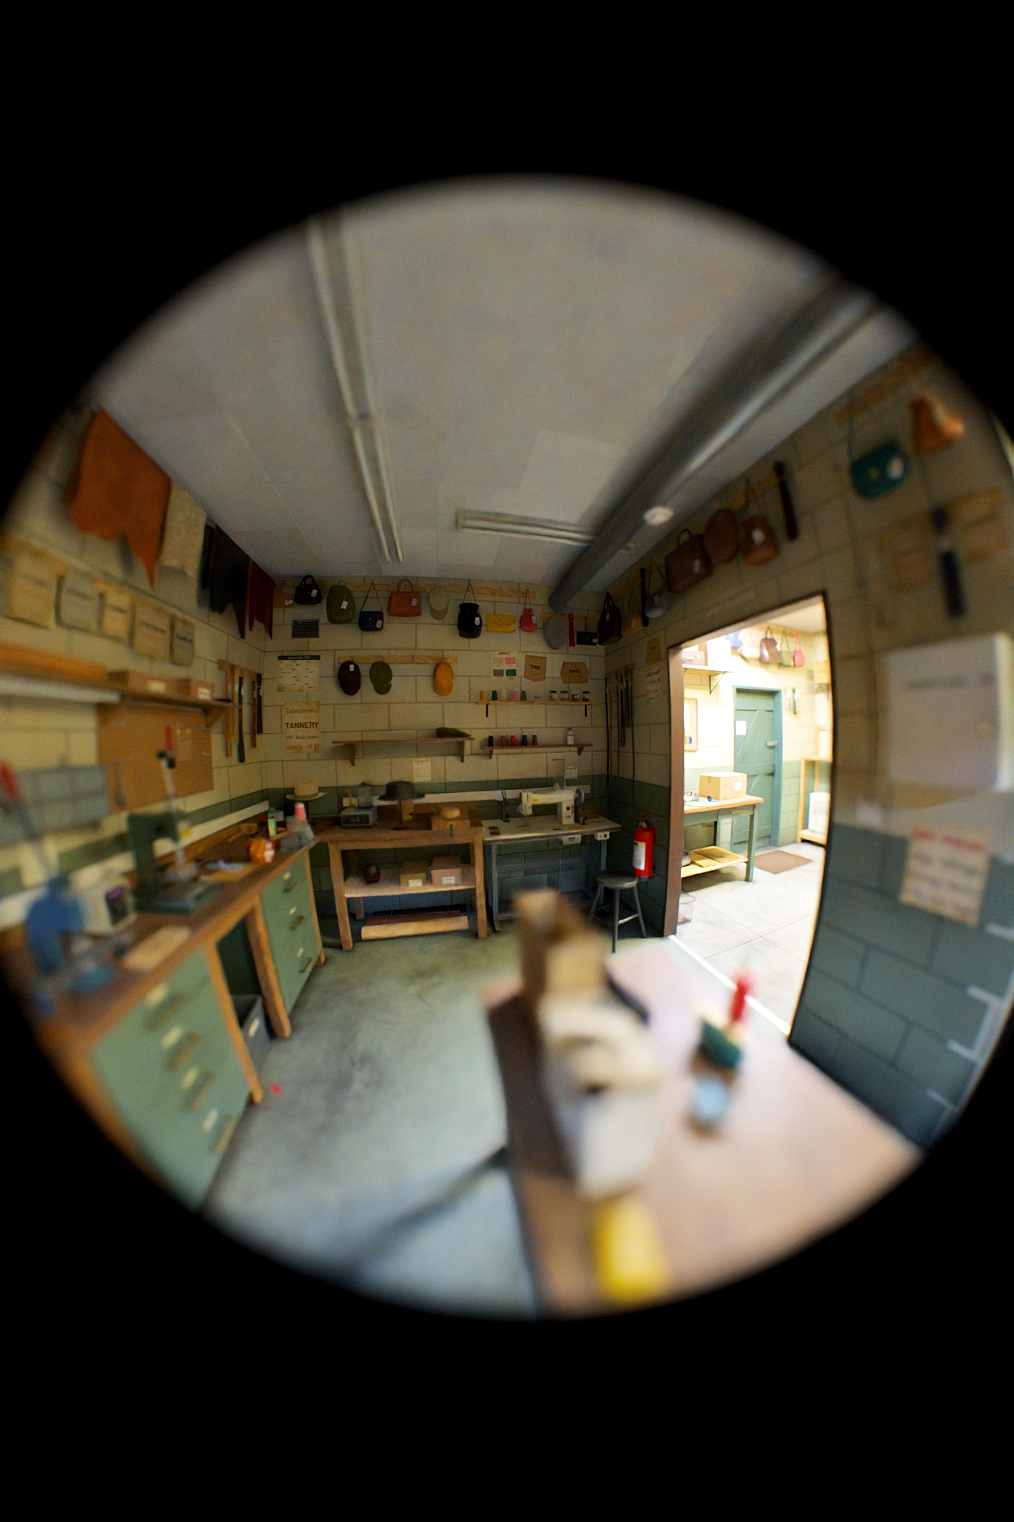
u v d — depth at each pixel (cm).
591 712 308.0
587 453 138.6
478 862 231.2
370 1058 124.3
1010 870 54.7
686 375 92.0
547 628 280.9
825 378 78.9
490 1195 70.9
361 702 258.6
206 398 81.0
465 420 117.7
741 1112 44.8
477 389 102.6
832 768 113.6
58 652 73.5
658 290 62.8
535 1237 28.7
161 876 114.3
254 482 132.8
